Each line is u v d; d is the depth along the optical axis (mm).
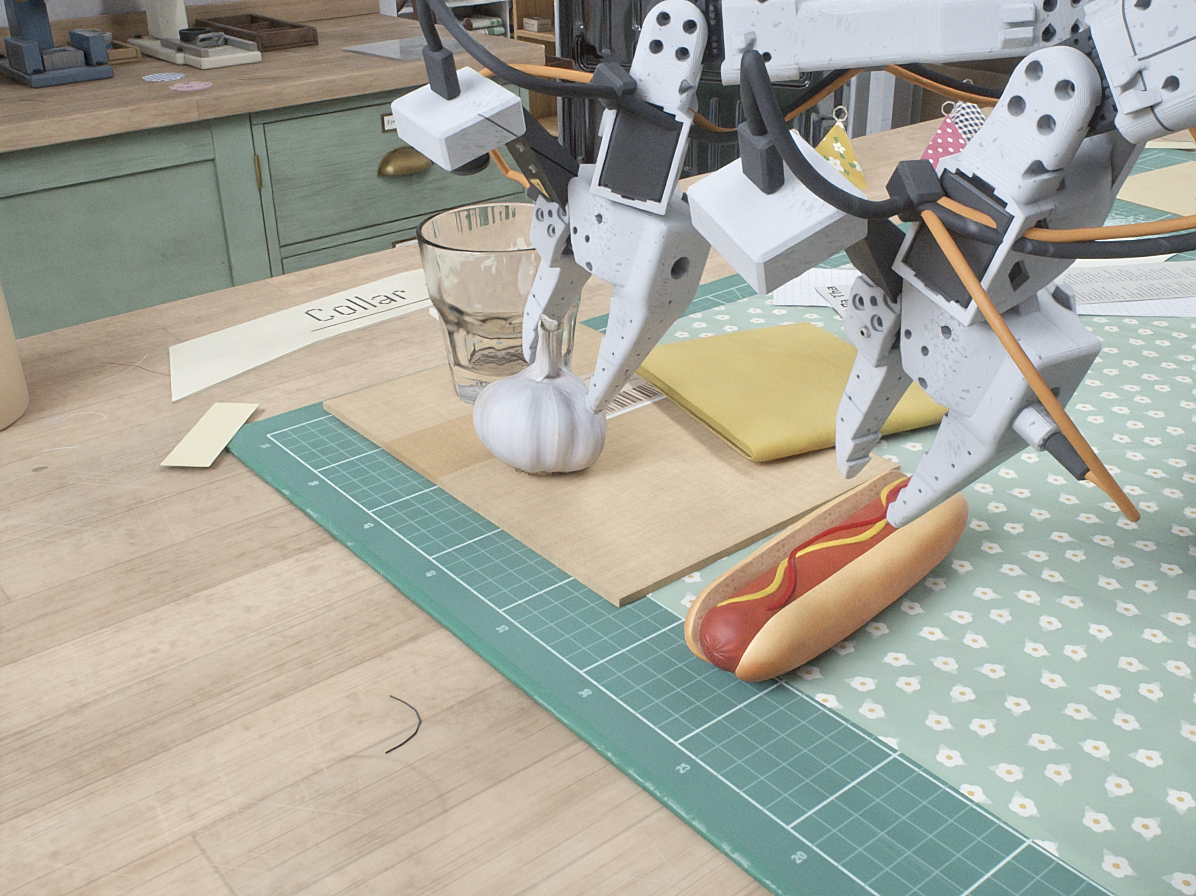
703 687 432
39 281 1695
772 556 458
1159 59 292
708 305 768
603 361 520
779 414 585
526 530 521
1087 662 441
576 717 420
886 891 349
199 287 1846
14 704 434
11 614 484
